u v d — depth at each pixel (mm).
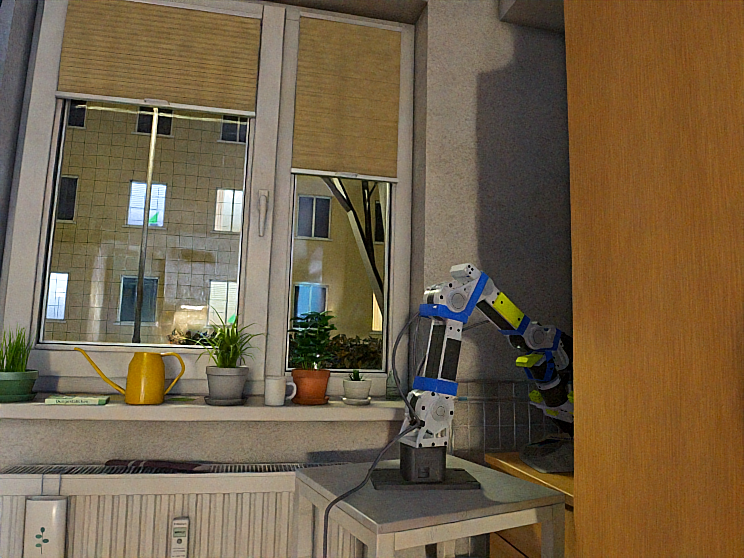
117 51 1611
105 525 1252
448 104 1745
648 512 617
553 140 1823
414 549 1551
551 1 1709
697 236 573
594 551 708
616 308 700
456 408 1631
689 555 553
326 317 1555
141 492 1281
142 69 1629
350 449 1543
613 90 727
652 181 646
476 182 1736
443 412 1059
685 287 586
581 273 780
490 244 1721
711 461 536
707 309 555
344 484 1027
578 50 815
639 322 655
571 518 1023
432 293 1120
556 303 1752
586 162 782
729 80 539
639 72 677
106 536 1250
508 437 1659
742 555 491
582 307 773
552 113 1835
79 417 1285
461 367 1650
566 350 1248
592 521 717
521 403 1682
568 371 1275
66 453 1370
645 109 663
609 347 709
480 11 1817
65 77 1578
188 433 1446
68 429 1378
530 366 1204
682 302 589
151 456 1417
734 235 527
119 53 1614
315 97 1770
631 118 689
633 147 683
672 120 617
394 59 1847
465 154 1738
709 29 567
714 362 542
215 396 1398
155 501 1287
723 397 528
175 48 1655
